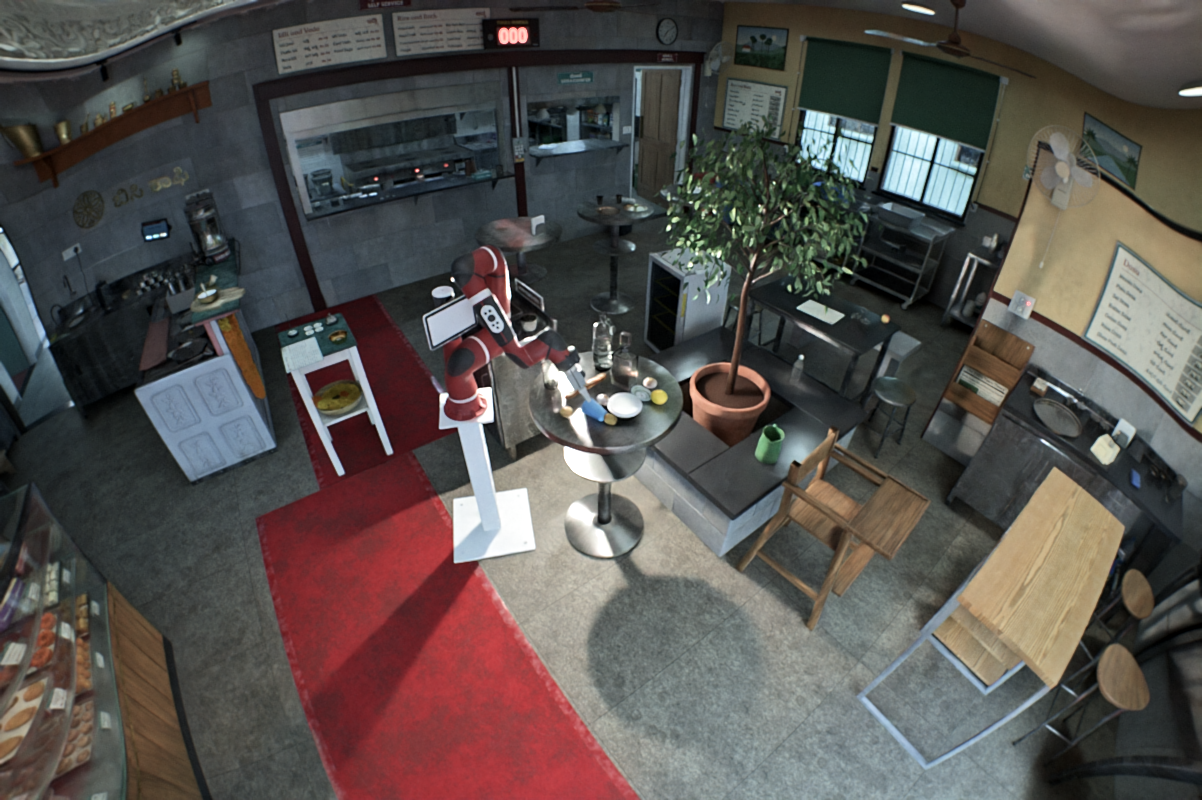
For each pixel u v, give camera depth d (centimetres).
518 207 565.5
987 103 386.5
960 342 455.3
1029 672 196.5
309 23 344.4
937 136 444.1
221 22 296.7
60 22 188.3
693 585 253.9
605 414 208.0
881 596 244.6
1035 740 162.5
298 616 229.8
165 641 198.8
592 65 526.5
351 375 396.6
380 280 512.7
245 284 427.5
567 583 254.4
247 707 188.1
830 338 317.5
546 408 215.4
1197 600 154.5
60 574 137.6
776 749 186.9
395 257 510.1
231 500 287.5
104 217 311.9
